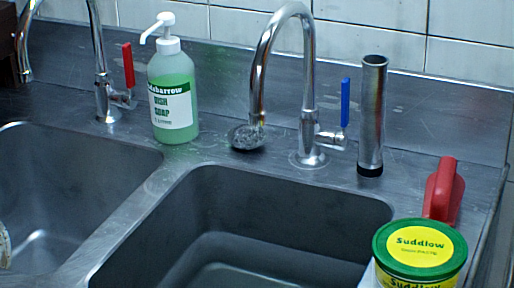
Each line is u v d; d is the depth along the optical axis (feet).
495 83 4.263
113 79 5.250
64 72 5.403
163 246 4.367
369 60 4.115
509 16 4.045
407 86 4.388
